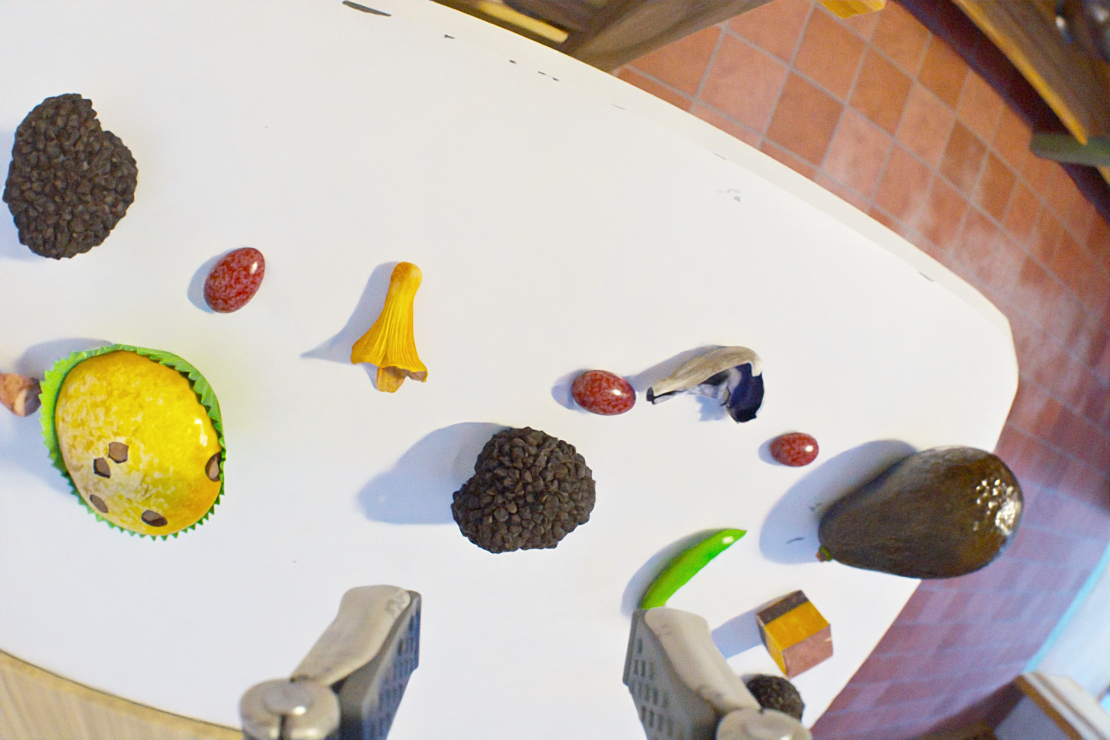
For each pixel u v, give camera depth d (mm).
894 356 255
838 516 257
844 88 1101
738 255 218
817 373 246
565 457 202
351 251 185
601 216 201
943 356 264
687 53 1009
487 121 182
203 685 228
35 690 194
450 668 255
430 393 208
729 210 212
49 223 125
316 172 174
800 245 223
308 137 170
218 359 185
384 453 211
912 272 242
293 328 189
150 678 221
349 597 86
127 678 218
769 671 316
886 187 1203
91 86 143
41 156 116
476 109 179
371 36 164
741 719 62
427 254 192
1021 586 2048
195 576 209
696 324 224
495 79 178
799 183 222
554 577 249
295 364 193
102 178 133
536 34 521
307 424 201
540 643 262
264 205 173
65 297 162
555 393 220
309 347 192
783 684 297
